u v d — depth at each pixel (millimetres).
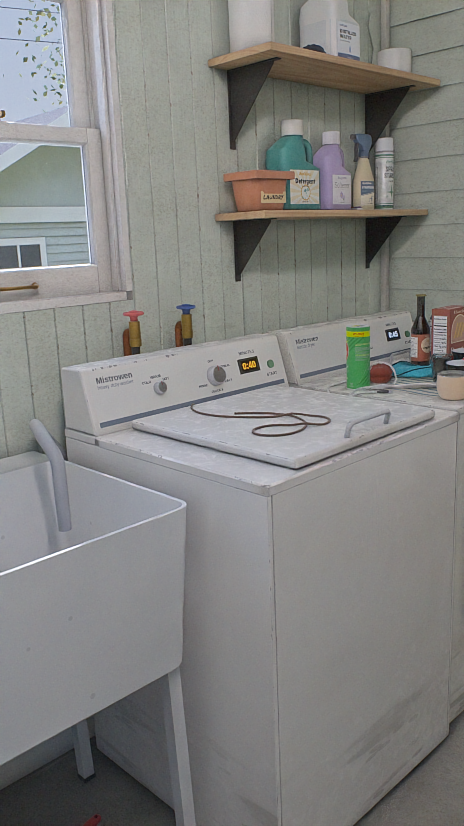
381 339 2468
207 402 1871
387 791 1768
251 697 1448
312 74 2189
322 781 1558
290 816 1492
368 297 2718
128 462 1598
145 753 1792
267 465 1415
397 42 2547
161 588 1381
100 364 1748
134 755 1834
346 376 2255
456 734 1998
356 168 2500
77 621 1253
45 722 1246
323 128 2415
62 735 1981
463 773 1852
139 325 1903
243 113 2087
